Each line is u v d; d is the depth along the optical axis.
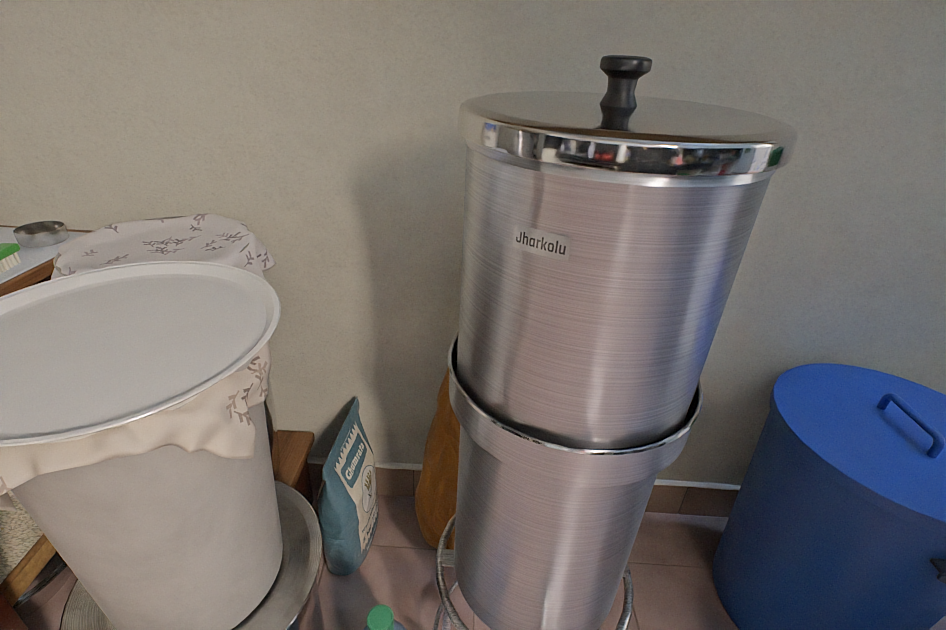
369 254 0.835
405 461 1.080
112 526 0.404
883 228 0.774
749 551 0.844
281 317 0.906
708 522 1.103
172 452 0.397
